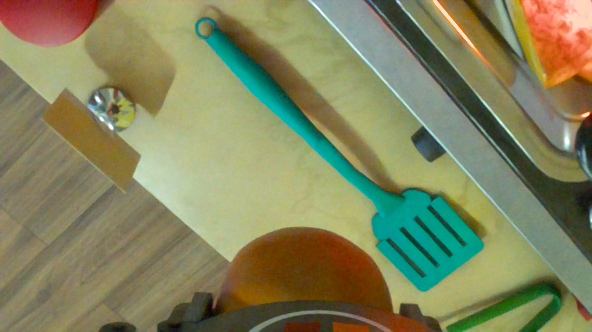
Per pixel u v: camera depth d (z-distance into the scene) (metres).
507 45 0.495
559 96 0.513
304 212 0.621
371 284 0.275
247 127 0.586
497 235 0.634
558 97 0.514
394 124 0.586
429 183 0.610
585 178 0.522
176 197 0.613
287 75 0.567
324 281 0.264
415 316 0.266
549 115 0.510
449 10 0.470
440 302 0.665
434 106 0.518
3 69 1.474
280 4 0.542
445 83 0.510
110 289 1.720
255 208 0.619
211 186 0.609
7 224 1.639
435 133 0.527
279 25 0.549
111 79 0.566
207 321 0.108
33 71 0.562
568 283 0.588
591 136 0.303
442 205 0.612
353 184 0.586
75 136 0.504
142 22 0.546
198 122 0.583
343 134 0.589
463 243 0.637
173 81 0.568
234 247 0.636
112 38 0.552
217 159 0.598
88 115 0.539
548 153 0.512
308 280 0.262
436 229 0.621
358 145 0.594
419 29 0.492
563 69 0.462
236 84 0.569
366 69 0.565
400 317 0.107
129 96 0.572
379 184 0.610
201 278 1.708
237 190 0.611
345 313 0.103
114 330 0.233
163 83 0.568
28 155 1.562
